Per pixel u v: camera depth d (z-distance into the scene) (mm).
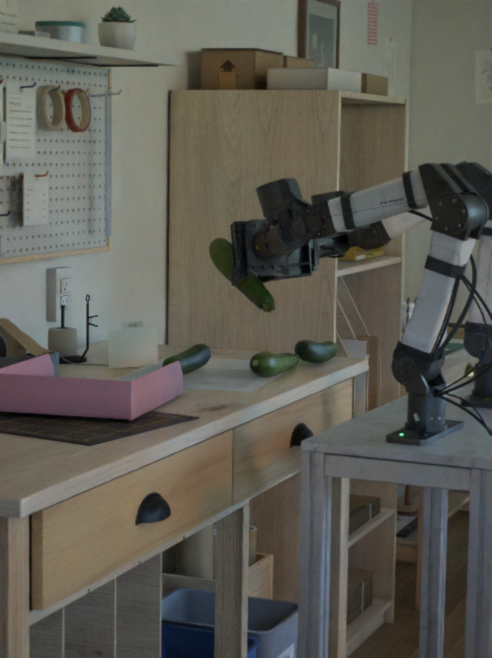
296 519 3845
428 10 5836
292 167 3754
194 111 3838
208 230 3856
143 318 3811
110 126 3432
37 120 3157
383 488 4369
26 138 3096
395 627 4365
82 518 2166
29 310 3284
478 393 2877
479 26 5769
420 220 2874
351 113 4292
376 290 4317
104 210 3532
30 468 2170
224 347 3872
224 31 4181
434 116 5869
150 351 3200
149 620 2595
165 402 2735
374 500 4265
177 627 3187
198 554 3643
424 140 5893
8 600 2027
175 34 3889
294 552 3856
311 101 3719
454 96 5832
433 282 2481
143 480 2347
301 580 2491
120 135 3636
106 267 3608
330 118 3705
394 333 4310
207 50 3913
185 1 3934
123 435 2413
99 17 3503
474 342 2858
